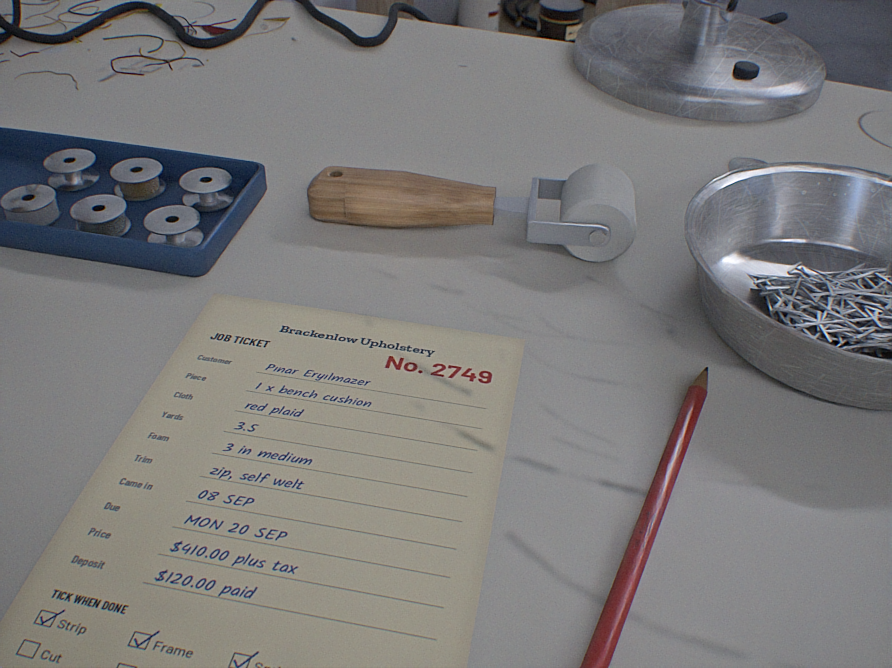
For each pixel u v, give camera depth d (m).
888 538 0.301
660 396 0.352
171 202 0.444
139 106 0.532
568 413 0.342
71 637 0.259
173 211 0.415
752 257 0.428
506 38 0.642
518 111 0.549
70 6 0.661
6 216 0.420
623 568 0.279
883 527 0.304
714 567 0.289
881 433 0.340
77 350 0.359
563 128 0.533
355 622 0.267
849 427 0.342
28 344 0.360
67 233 0.397
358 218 0.430
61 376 0.346
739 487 0.316
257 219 0.440
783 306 0.382
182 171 0.464
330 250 0.422
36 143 0.472
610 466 0.321
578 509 0.305
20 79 0.557
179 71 0.574
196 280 0.399
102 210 0.413
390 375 0.354
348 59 0.600
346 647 0.261
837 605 0.279
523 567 0.286
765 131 0.541
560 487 0.313
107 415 0.331
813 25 2.884
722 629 0.271
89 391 0.341
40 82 0.555
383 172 0.431
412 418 0.335
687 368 0.366
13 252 0.410
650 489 0.306
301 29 0.639
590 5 2.306
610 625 0.262
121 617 0.265
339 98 0.553
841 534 0.301
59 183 0.450
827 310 0.377
